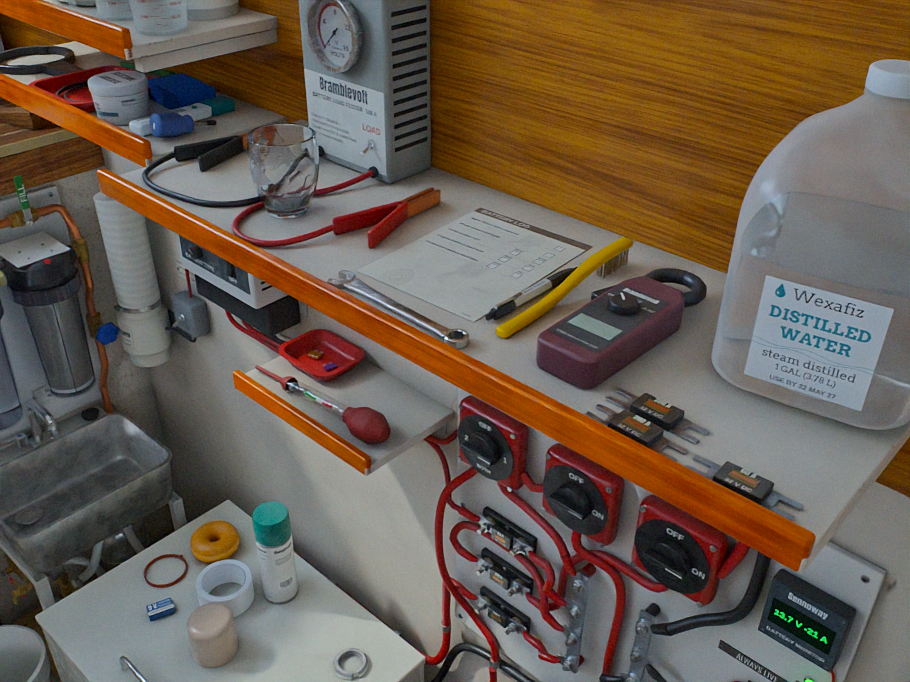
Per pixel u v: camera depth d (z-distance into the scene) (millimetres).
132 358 1812
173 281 1764
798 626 963
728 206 859
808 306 644
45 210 1664
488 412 1187
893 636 926
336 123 1086
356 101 1044
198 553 1716
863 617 927
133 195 1018
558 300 824
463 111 1047
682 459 648
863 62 723
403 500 1493
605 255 860
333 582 1764
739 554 988
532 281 868
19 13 1229
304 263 898
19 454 1822
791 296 648
